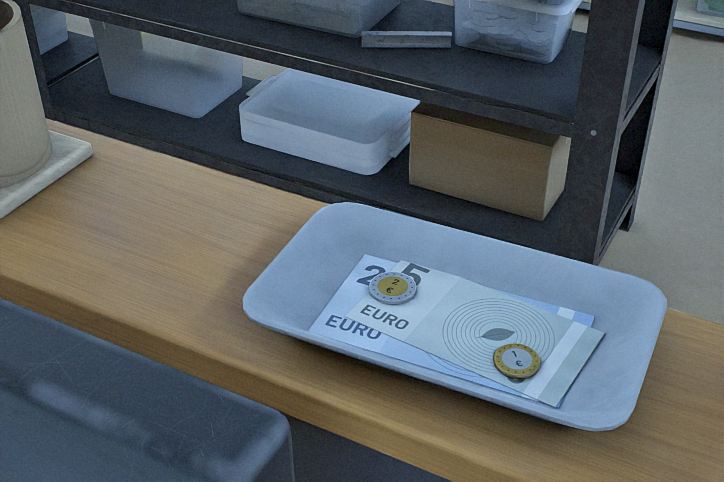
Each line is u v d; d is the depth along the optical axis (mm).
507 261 527
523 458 437
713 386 472
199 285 536
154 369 263
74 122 2639
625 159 2346
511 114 1962
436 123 2192
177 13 2307
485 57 2114
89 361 265
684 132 2777
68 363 265
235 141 2492
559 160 2178
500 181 2195
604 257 2309
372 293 519
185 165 635
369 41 2167
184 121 2575
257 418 248
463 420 455
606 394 454
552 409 453
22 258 556
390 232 550
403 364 454
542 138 2111
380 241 551
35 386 259
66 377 260
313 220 548
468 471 445
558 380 469
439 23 2257
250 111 2451
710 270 2268
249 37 2199
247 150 2456
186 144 2481
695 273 2259
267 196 606
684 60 3144
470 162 2206
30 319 279
